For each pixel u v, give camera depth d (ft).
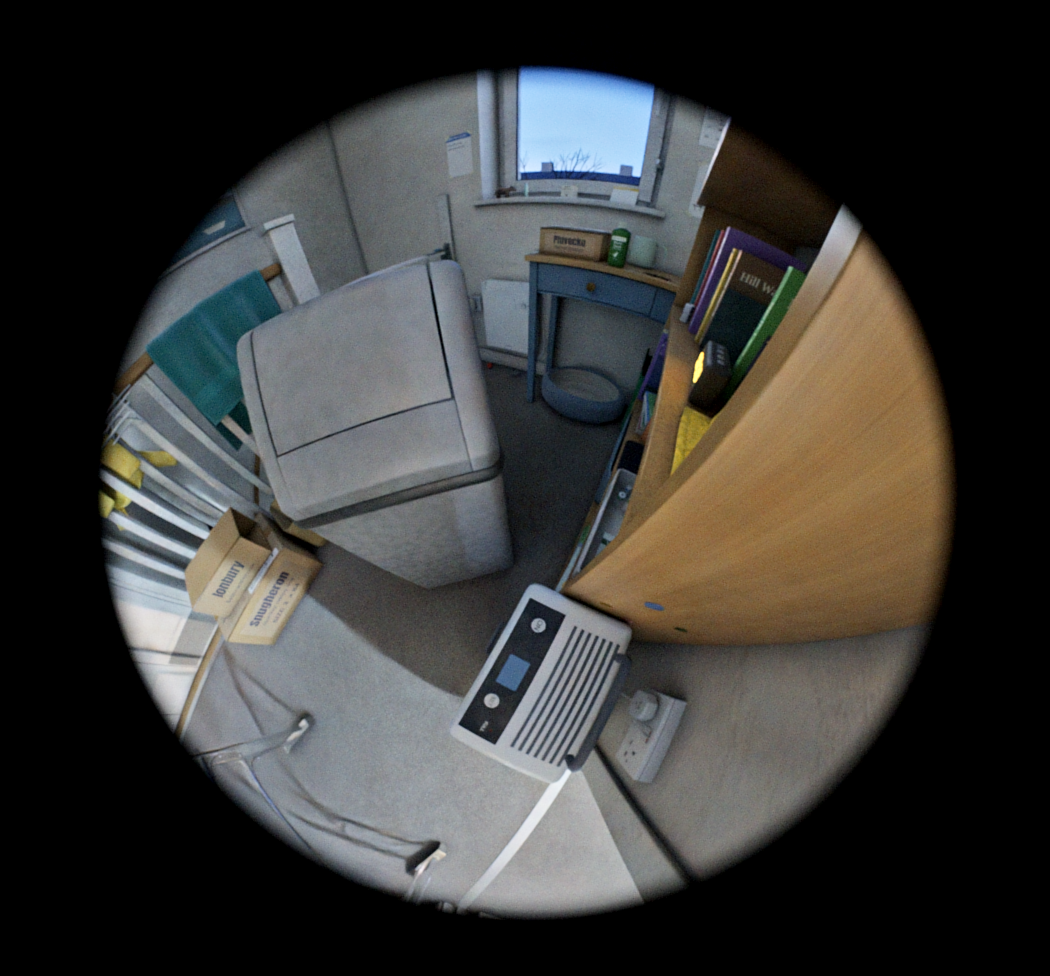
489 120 1.230
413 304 0.740
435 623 2.492
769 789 0.245
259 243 1.722
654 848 0.324
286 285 1.535
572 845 1.110
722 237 0.925
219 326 1.079
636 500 0.644
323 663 2.090
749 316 0.883
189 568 1.299
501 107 1.093
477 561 2.214
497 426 4.033
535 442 3.856
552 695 0.974
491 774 1.629
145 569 0.861
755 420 0.187
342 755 1.523
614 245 1.808
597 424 4.101
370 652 2.248
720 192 0.549
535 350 3.441
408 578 2.111
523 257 2.965
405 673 2.170
